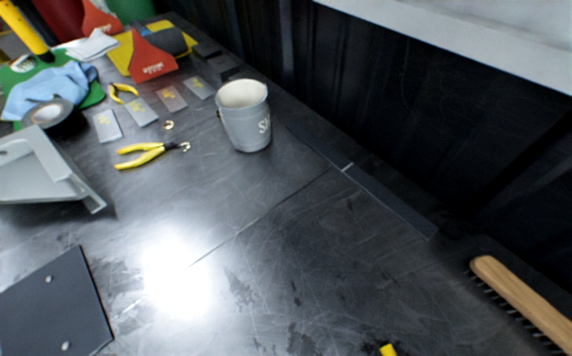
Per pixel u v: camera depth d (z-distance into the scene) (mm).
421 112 343
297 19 438
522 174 266
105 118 503
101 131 479
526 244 322
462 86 285
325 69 455
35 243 347
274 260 313
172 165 422
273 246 324
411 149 392
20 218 374
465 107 294
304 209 355
